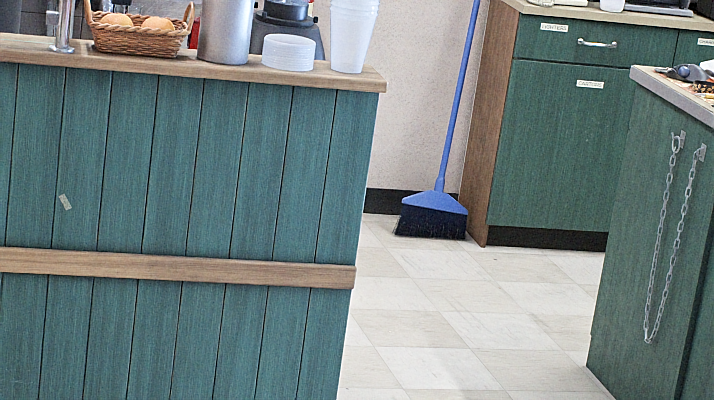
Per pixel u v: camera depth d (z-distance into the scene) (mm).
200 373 3270
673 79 4384
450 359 4673
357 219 3243
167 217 3153
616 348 4561
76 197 3100
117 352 3216
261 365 3295
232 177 3157
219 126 3120
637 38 5638
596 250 5913
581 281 5549
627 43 5635
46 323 3164
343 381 4406
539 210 5757
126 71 2997
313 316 3287
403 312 5005
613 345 4582
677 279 4209
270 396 3321
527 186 5718
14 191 3069
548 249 5862
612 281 4617
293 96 3134
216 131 3121
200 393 3284
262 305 3254
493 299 5240
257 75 3053
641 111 4496
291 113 3144
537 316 5137
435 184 5778
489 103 5778
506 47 5637
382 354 4639
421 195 5754
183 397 3278
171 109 3088
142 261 3152
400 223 5750
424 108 5926
